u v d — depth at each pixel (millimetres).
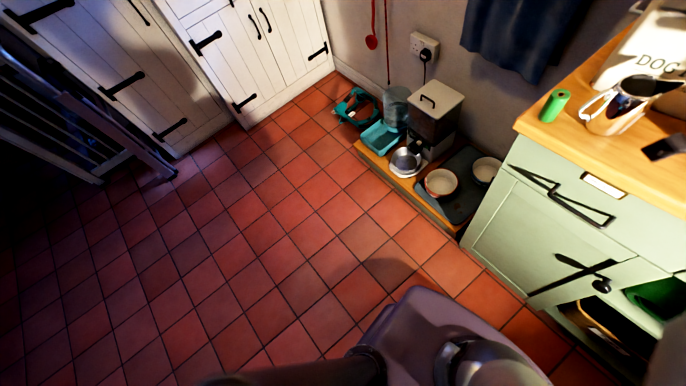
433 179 1391
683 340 135
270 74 1815
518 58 907
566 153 553
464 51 1151
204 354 1339
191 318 1431
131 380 1346
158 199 1838
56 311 1588
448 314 541
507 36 876
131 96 1569
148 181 1929
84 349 1458
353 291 1352
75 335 1502
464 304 1243
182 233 1681
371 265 1395
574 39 841
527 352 1127
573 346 1114
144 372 1351
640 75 484
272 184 1730
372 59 1695
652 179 489
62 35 1281
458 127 1478
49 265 1742
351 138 1786
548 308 1098
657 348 145
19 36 1399
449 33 1153
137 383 1335
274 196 1686
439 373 448
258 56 1691
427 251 1378
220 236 1624
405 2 1229
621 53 523
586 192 595
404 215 1485
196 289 1499
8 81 1442
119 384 1348
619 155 518
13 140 1576
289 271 1455
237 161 1868
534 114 590
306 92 2060
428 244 1393
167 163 1828
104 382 1365
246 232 1606
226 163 1878
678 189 475
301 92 2064
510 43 878
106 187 1975
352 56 1851
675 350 134
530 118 587
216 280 1502
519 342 1145
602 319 1048
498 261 1108
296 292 1398
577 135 551
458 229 1268
